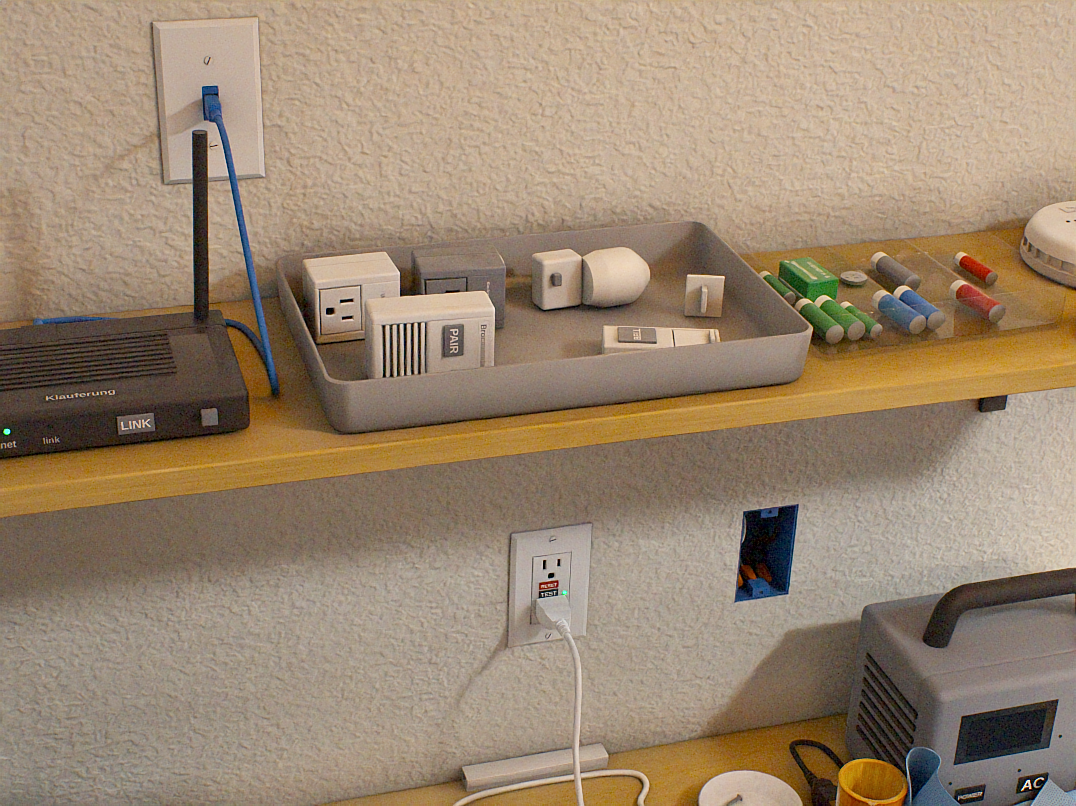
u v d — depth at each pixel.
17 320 1.225
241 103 1.196
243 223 1.122
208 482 1.054
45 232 1.202
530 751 1.544
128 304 1.244
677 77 1.290
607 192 1.316
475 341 1.134
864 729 1.531
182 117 1.188
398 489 1.380
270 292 1.272
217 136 1.202
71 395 1.055
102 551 1.328
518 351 1.195
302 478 1.072
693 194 1.338
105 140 1.185
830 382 1.173
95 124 1.178
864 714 1.528
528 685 1.510
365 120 1.233
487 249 1.228
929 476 1.536
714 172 1.335
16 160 1.174
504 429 1.101
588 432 1.119
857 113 1.348
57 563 1.321
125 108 1.179
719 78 1.300
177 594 1.364
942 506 1.556
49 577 1.324
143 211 1.216
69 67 1.156
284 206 1.245
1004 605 1.514
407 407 1.085
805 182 1.363
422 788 1.519
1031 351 1.226
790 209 1.370
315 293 1.174
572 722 1.543
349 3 1.192
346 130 1.233
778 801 1.506
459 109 1.250
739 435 1.455
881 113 1.355
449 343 1.128
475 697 1.498
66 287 1.224
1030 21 1.357
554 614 1.445
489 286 1.207
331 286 1.176
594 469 1.427
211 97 1.180
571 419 1.115
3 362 1.089
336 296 1.180
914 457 1.521
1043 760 1.464
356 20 1.199
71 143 1.179
